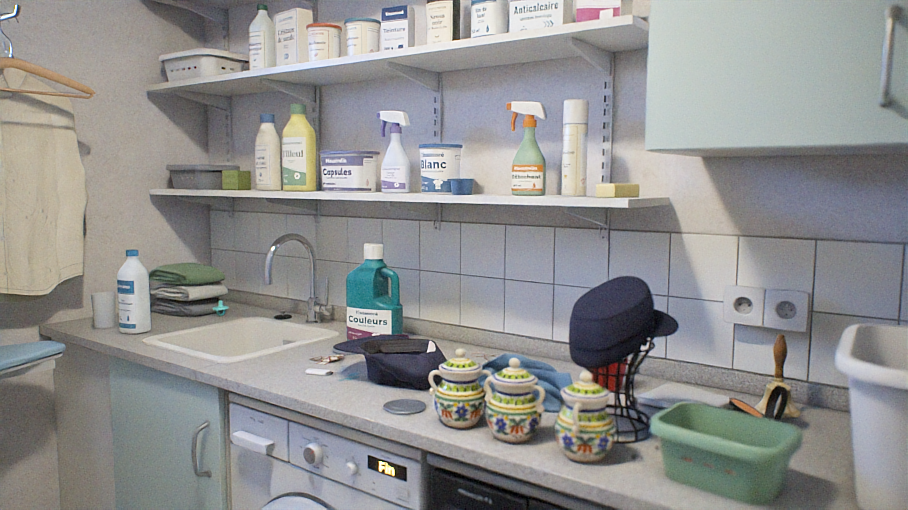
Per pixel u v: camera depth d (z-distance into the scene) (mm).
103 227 2296
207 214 2615
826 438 1230
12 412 2108
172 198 2493
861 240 1344
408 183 1838
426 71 1869
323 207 2251
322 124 2222
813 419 1328
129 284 2004
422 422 1296
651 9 1208
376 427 1301
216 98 2449
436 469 1273
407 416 1328
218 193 2150
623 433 1245
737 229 1483
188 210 2548
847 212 1358
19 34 2056
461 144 1900
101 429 2030
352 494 1406
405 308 2062
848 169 1351
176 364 1697
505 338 1847
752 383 1477
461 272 1926
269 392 1486
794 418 1332
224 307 2295
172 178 2386
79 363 2080
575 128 1491
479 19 1638
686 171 1538
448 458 1250
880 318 1336
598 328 1186
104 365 1988
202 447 1685
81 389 2086
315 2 2181
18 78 1947
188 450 1723
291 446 1505
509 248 1824
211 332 2105
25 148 1975
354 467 1378
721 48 1144
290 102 2304
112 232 2322
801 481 1052
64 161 2064
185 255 2551
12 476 2121
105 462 2032
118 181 2327
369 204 2126
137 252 2035
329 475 1438
